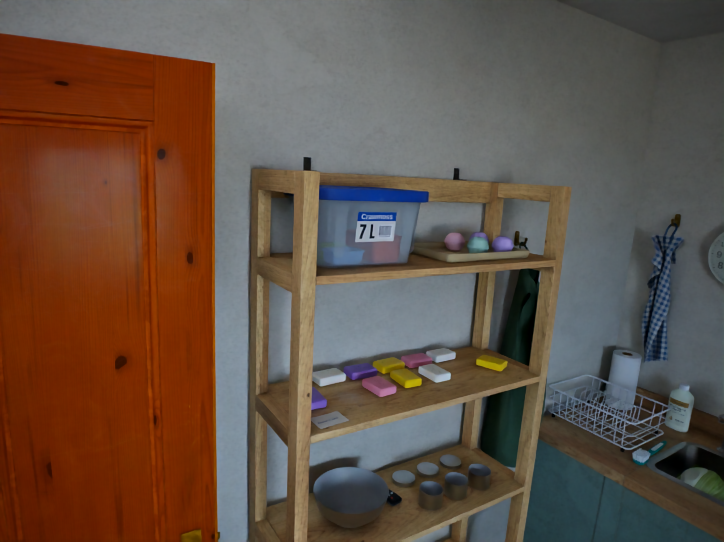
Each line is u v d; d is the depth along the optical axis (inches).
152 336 35.72
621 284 83.12
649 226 79.93
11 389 31.97
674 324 77.41
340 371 51.65
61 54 29.50
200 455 39.14
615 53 70.67
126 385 35.71
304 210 36.00
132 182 33.36
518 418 67.92
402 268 42.91
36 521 34.24
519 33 59.84
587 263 76.54
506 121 61.43
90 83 30.58
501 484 58.41
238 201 45.25
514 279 67.89
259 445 48.41
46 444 33.68
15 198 30.14
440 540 70.31
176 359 36.72
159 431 37.23
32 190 30.52
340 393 48.43
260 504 49.77
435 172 56.90
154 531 38.87
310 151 48.11
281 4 43.84
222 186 44.20
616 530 63.39
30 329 31.91
